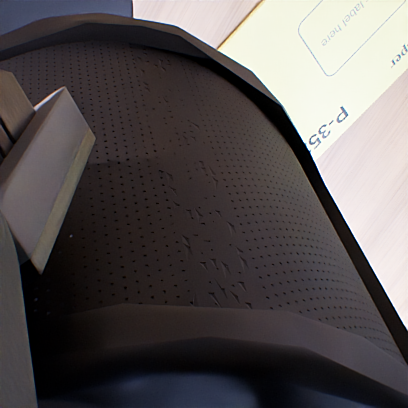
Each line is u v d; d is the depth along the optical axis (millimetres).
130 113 120
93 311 77
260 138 135
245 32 508
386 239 698
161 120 120
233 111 137
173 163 110
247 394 76
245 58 520
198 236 95
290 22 517
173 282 86
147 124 118
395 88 595
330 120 583
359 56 558
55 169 75
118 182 103
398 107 608
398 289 750
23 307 54
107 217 96
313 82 555
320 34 533
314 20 524
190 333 75
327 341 81
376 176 644
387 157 636
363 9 535
